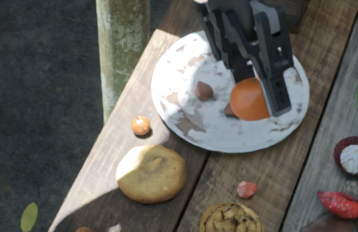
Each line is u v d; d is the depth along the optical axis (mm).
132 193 1116
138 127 1163
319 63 1262
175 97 1212
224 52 839
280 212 1118
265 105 812
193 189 1146
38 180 2141
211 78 1235
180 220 1124
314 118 1205
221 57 866
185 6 1319
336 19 1313
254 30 790
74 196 1123
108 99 1494
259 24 752
